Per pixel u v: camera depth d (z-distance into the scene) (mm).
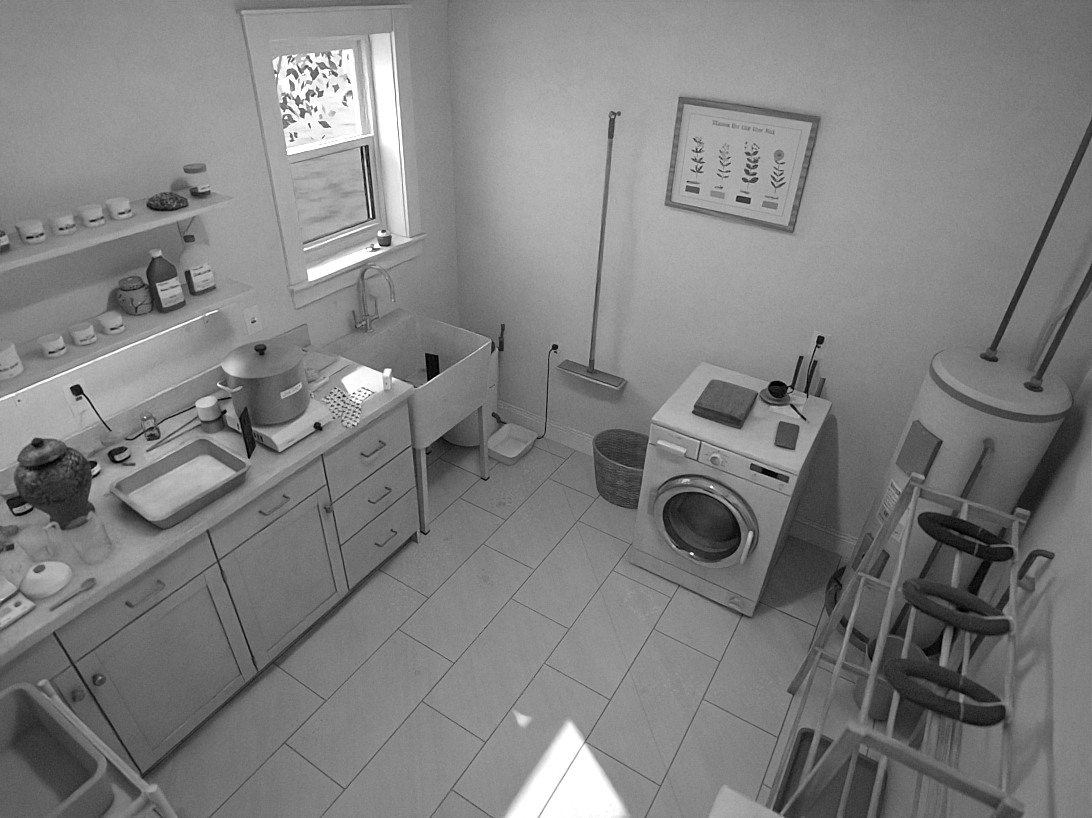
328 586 2699
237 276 2547
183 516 1999
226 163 2355
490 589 3003
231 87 2276
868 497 3050
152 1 1970
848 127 2399
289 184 2589
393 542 2994
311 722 2439
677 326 3165
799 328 2852
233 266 2518
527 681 2623
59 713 1465
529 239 3381
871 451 2938
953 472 2274
